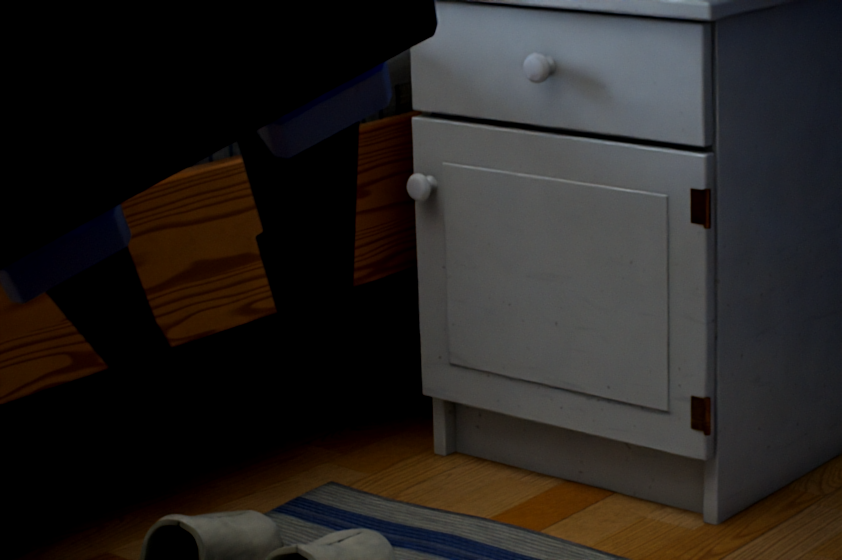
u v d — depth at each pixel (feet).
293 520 7.338
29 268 0.973
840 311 7.681
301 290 1.163
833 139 7.461
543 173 7.304
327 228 1.106
